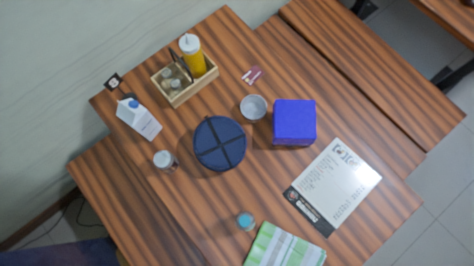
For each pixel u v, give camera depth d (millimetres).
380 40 1531
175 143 1069
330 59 1503
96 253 1195
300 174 1035
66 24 854
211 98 1120
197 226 985
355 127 1393
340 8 1590
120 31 1013
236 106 1110
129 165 1344
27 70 883
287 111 972
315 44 1527
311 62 1494
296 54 1508
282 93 1125
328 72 1478
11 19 742
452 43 2045
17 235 1603
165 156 941
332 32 1546
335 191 1015
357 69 1482
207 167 992
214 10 1284
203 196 1014
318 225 983
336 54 1508
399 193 1014
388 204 1004
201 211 999
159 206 1290
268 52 1177
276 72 1151
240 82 1139
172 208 1002
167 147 1065
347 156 1050
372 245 966
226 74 1149
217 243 969
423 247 1661
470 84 1954
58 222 1696
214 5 1257
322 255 928
